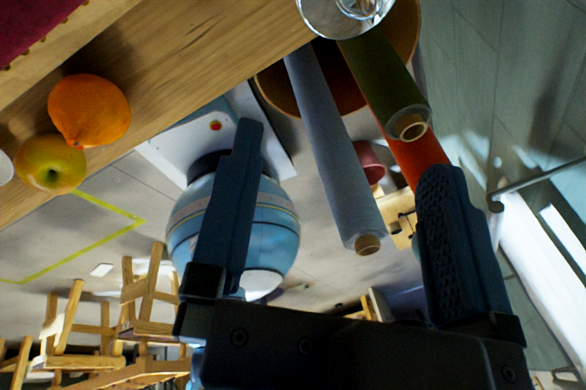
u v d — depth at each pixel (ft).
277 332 0.276
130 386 7.555
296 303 13.847
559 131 1.913
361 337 0.221
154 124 1.326
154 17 0.991
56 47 0.952
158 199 6.001
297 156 5.756
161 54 1.091
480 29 2.292
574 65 1.552
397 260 11.693
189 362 7.127
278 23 1.081
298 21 1.089
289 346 0.272
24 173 1.129
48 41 0.935
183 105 1.277
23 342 10.554
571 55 1.542
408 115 1.507
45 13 0.745
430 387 0.211
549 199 2.426
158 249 7.165
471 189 4.650
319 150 1.905
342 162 1.781
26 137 1.258
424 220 0.513
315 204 7.267
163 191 5.836
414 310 20.762
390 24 2.701
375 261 11.311
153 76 1.151
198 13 1.006
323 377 0.265
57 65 0.997
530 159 2.436
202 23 1.033
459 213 0.441
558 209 2.358
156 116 1.295
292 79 2.347
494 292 0.382
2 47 0.787
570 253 1.800
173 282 8.478
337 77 3.125
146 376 7.467
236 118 4.057
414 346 0.224
